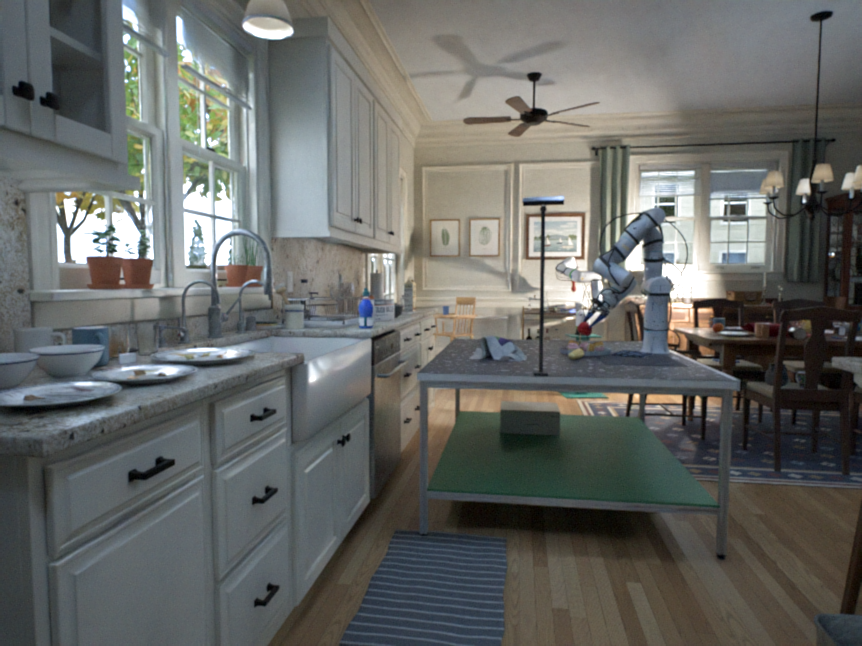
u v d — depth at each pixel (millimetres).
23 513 827
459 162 6909
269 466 1573
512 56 4753
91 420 900
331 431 2093
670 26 4194
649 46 4549
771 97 5794
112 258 1746
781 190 6345
